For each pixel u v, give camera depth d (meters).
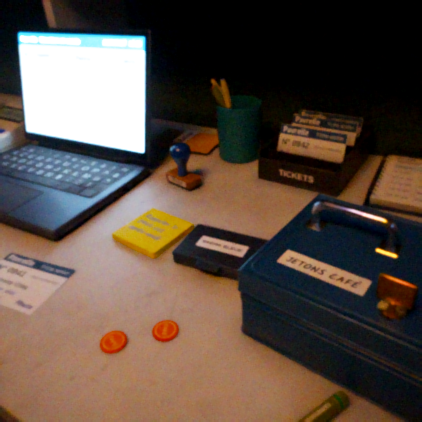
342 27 0.636
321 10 0.641
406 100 0.637
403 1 0.579
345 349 0.313
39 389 0.353
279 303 0.337
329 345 0.323
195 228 0.519
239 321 0.405
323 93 0.701
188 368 0.362
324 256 0.360
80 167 0.693
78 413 0.332
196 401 0.335
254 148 0.698
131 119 0.669
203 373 0.357
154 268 0.482
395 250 0.359
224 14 0.728
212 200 0.607
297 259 0.358
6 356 0.386
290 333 0.346
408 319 0.295
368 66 0.643
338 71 0.671
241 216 0.565
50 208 0.583
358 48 0.638
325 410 0.309
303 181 0.611
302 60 0.694
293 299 0.325
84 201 0.594
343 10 0.624
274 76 0.734
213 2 0.729
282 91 0.739
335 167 0.598
